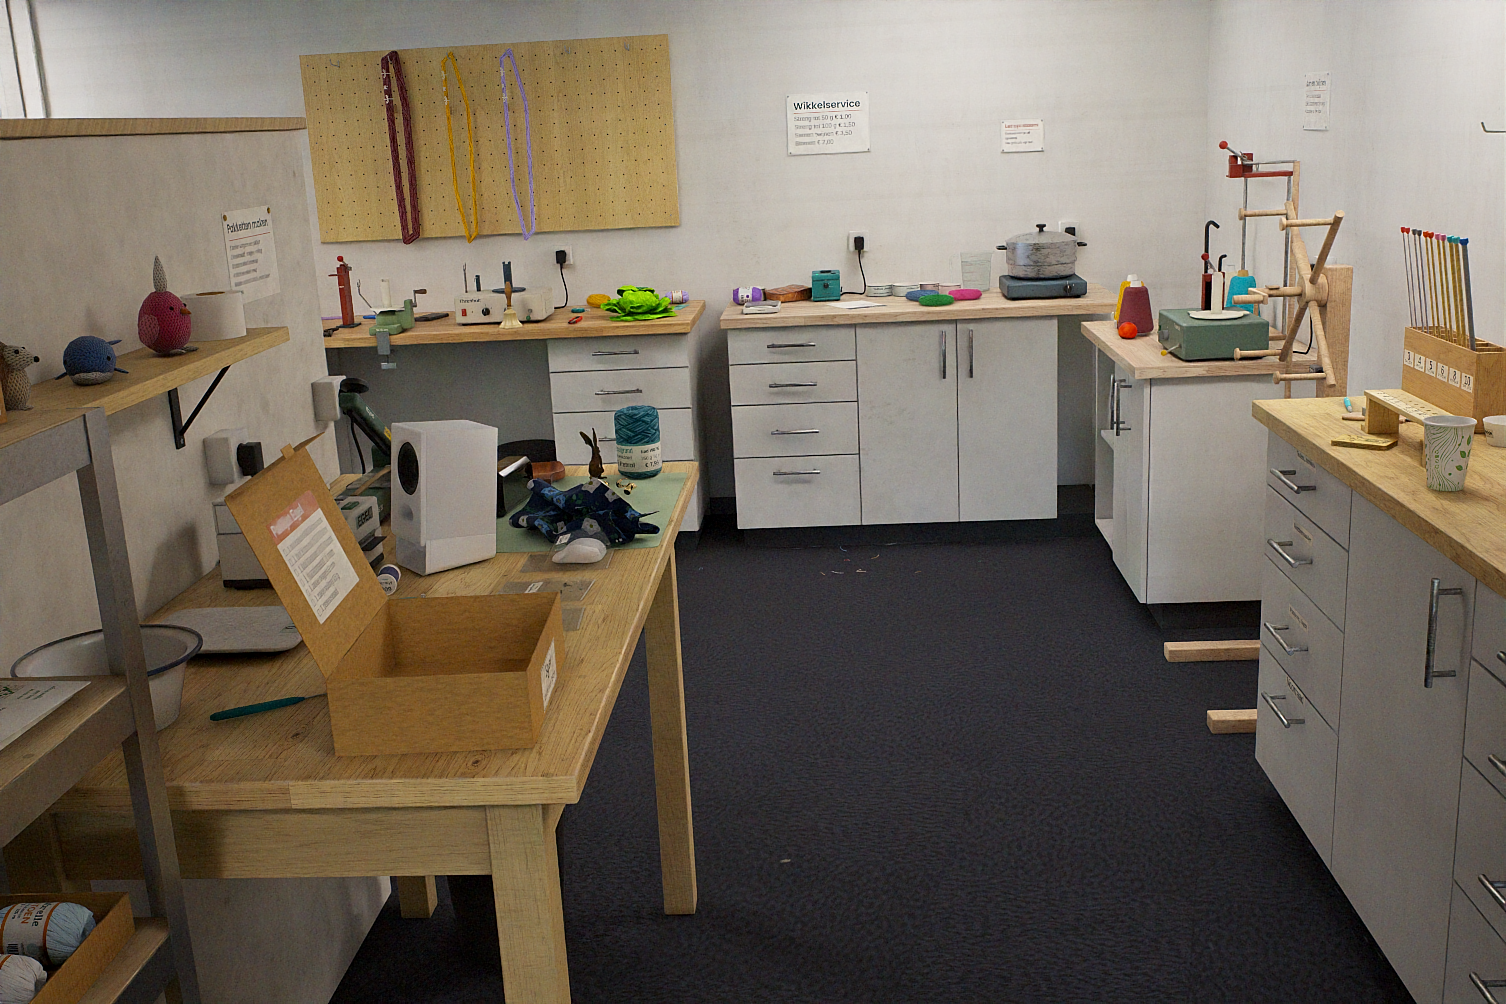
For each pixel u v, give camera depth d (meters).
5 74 5.675
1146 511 4.302
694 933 2.888
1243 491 4.269
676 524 2.436
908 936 2.838
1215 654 4.137
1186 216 5.576
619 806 3.446
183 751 1.590
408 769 1.516
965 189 5.597
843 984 2.692
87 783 1.521
